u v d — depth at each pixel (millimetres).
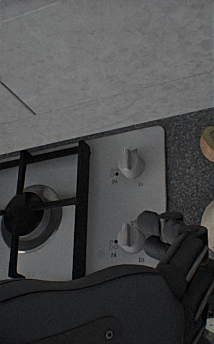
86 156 815
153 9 206
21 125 298
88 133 304
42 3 206
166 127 800
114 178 796
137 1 202
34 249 803
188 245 205
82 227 759
